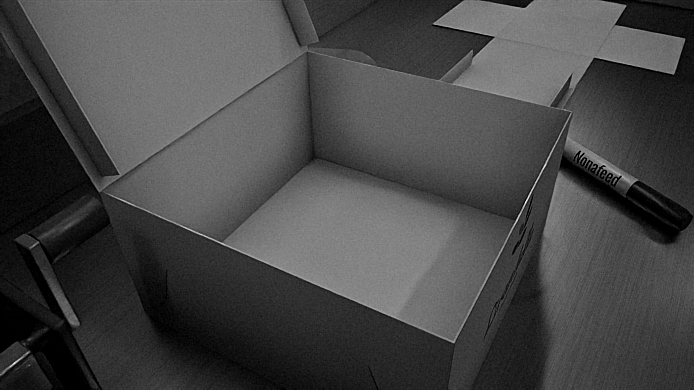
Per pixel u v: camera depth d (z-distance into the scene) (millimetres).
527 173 387
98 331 343
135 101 310
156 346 333
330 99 441
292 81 422
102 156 281
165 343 335
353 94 427
